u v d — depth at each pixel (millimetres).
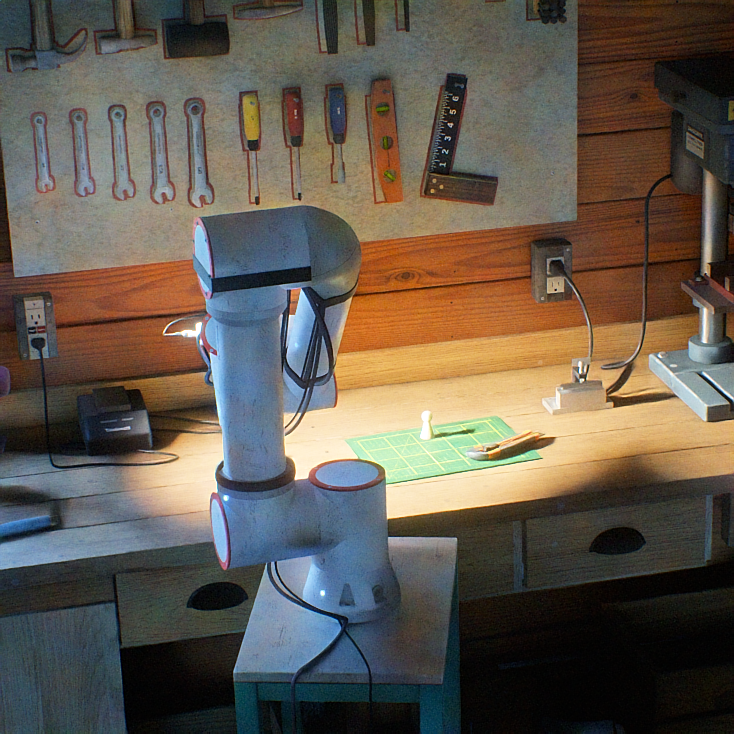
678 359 3953
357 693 2908
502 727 3954
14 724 3389
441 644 2968
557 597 4250
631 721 3925
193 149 3705
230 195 3751
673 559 3586
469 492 3479
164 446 3713
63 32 3578
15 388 3814
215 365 3173
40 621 3336
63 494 3525
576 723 3933
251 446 2919
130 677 4077
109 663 3392
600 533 3533
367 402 3886
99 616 3359
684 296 4083
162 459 3657
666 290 4069
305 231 2826
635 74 3896
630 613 4044
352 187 3802
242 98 3694
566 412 3799
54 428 3813
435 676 2885
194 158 3711
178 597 3381
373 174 3803
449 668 3355
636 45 3876
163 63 3638
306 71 3706
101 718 3423
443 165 3820
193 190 3731
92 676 3393
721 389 3805
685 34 3892
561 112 3851
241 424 2908
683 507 3555
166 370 3873
